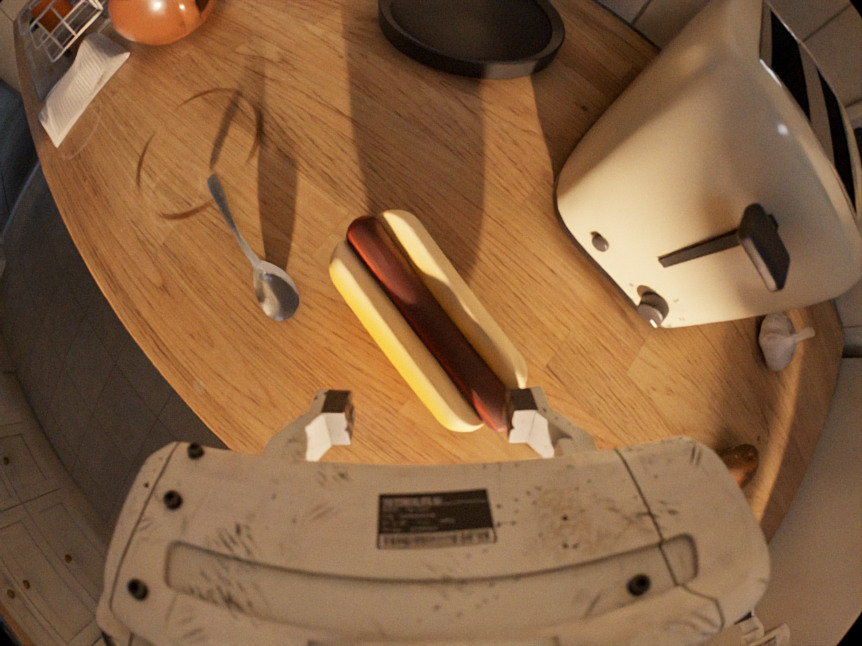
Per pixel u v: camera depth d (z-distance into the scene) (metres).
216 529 0.073
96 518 0.930
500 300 0.246
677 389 0.253
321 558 0.071
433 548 0.075
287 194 0.241
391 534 0.078
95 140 0.230
